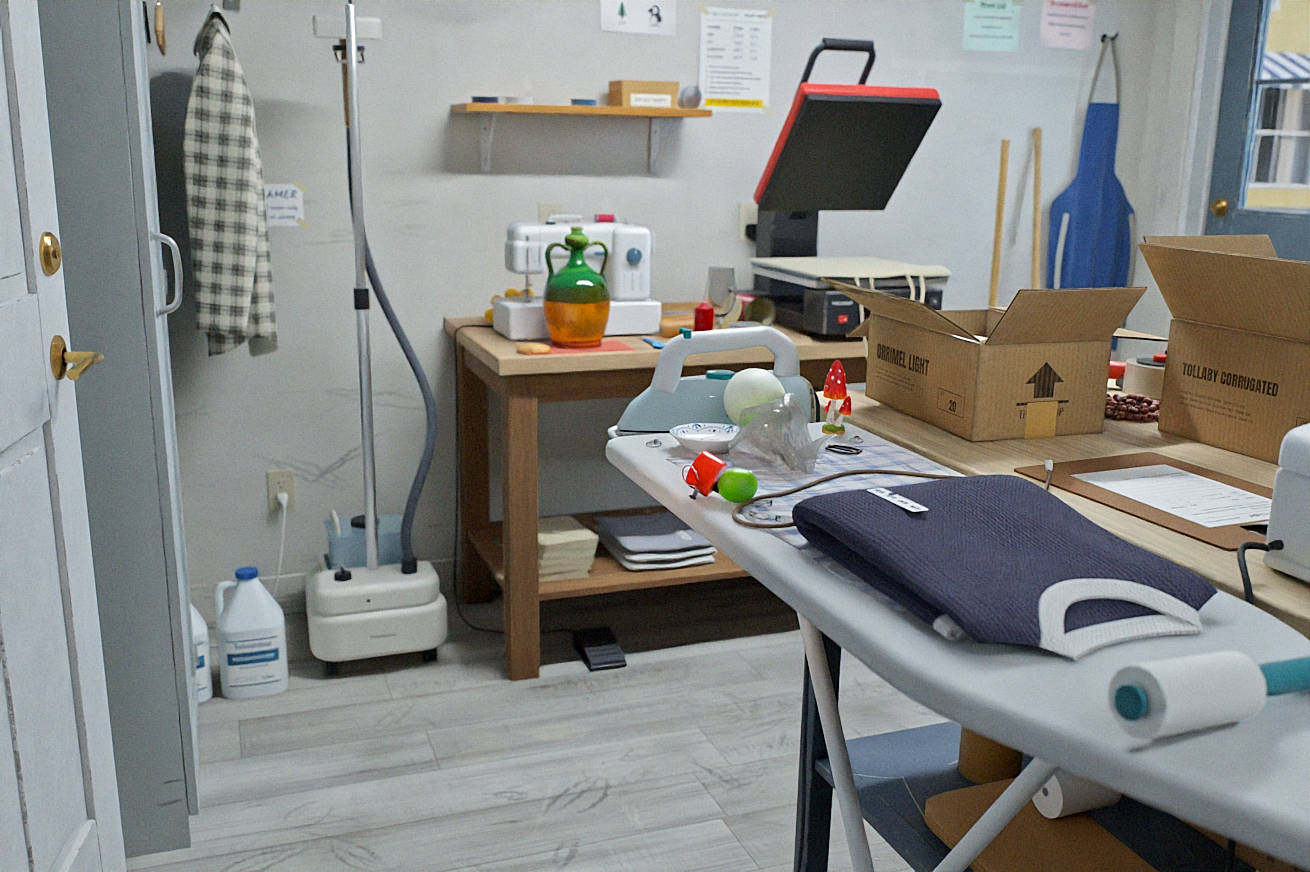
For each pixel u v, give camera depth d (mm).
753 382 1597
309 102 3016
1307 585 1085
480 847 2228
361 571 2960
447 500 3391
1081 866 1630
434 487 3369
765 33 3396
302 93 3005
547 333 2922
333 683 2882
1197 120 3727
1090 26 3771
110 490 2010
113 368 1967
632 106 3152
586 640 3050
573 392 2797
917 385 1707
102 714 1906
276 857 2182
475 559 3359
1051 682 882
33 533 1643
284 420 3180
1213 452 1559
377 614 2880
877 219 3665
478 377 3238
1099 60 3785
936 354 1654
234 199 2493
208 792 2393
